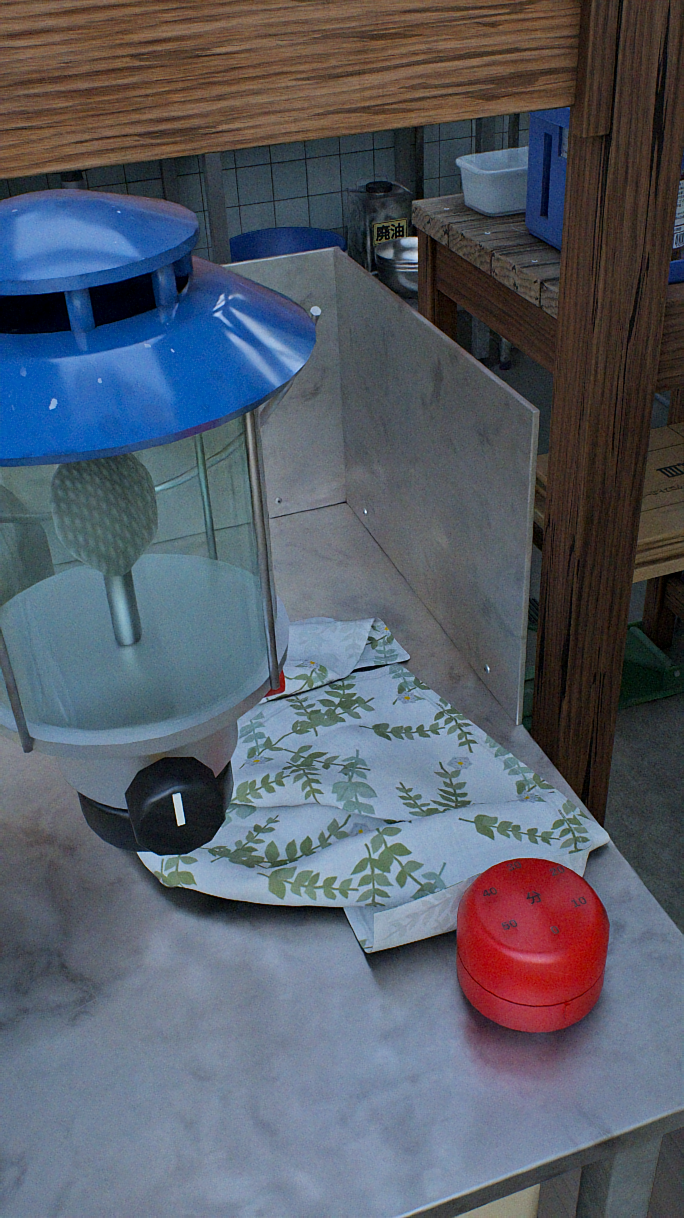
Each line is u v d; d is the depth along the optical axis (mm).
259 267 772
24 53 742
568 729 1238
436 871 548
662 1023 496
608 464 1063
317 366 825
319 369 827
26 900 571
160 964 535
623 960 524
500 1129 459
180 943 544
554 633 1197
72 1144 462
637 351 1007
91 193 266
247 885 548
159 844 305
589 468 1058
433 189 3286
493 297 1297
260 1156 454
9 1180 451
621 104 880
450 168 3271
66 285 239
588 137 922
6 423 234
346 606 774
